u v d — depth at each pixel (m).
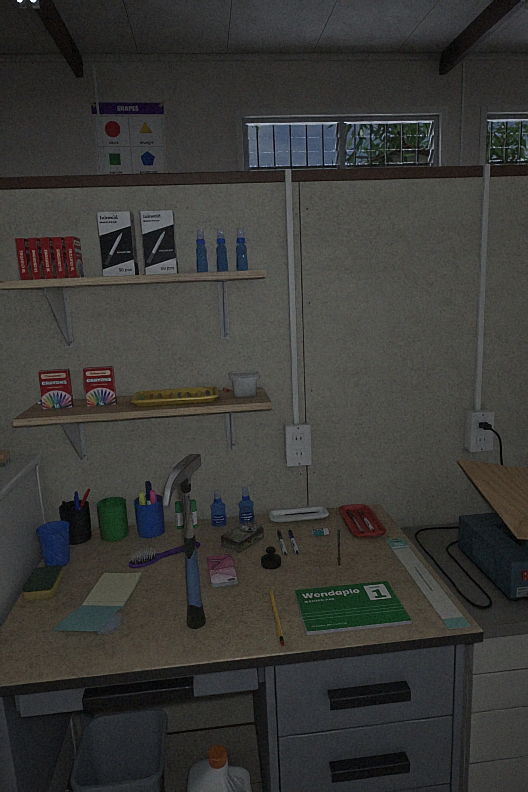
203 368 1.456
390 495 1.592
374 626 1.015
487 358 1.540
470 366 1.539
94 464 1.476
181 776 1.532
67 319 1.390
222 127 3.748
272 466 1.534
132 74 3.621
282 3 3.024
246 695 1.674
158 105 3.675
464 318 1.509
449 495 1.613
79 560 1.323
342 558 1.276
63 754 1.473
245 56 3.642
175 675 0.943
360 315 1.475
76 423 1.421
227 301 1.426
